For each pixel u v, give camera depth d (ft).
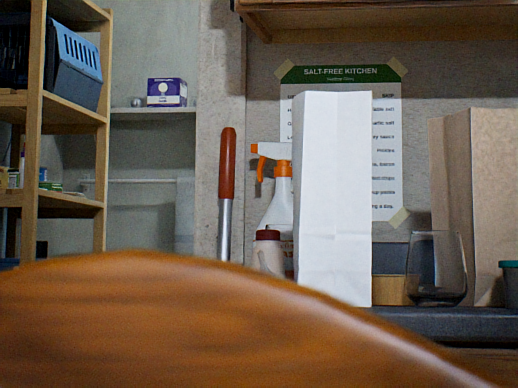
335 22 7.369
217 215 7.399
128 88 16.057
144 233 15.663
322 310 1.016
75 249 15.763
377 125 7.405
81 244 15.763
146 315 1.044
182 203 15.258
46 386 1.034
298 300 1.023
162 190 15.732
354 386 0.993
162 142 15.851
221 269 1.047
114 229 15.733
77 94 13.116
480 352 5.135
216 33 7.616
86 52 13.462
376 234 7.287
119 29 16.229
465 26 7.416
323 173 5.426
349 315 1.012
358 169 5.422
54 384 1.033
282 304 1.024
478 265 5.781
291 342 1.015
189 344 1.030
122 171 15.860
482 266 5.793
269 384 1.007
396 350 0.992
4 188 11.537
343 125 5.482
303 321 1.016
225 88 7.536
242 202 7.391
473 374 0.975
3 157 13.937
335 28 7.537
